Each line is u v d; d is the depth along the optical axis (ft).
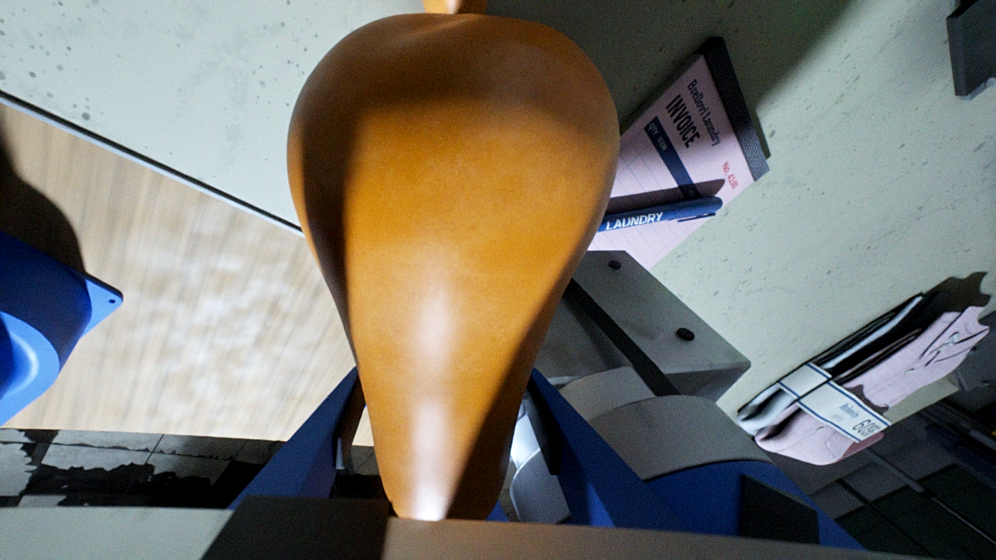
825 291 1.650
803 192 1.249
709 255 1.308
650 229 1.122
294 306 1.462
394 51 0.196
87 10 0.579
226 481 6.213
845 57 0.994
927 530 9.445
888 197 1.378
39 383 1.078
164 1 0.594
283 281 1.389
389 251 0.206
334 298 0.265
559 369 0.446
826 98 1.053
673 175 1.028
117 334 1.333
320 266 0.261
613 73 0.850
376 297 0.225
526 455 0.442
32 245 1.107
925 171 1.345
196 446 5.537
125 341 1.356
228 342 1.475
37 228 1.086
